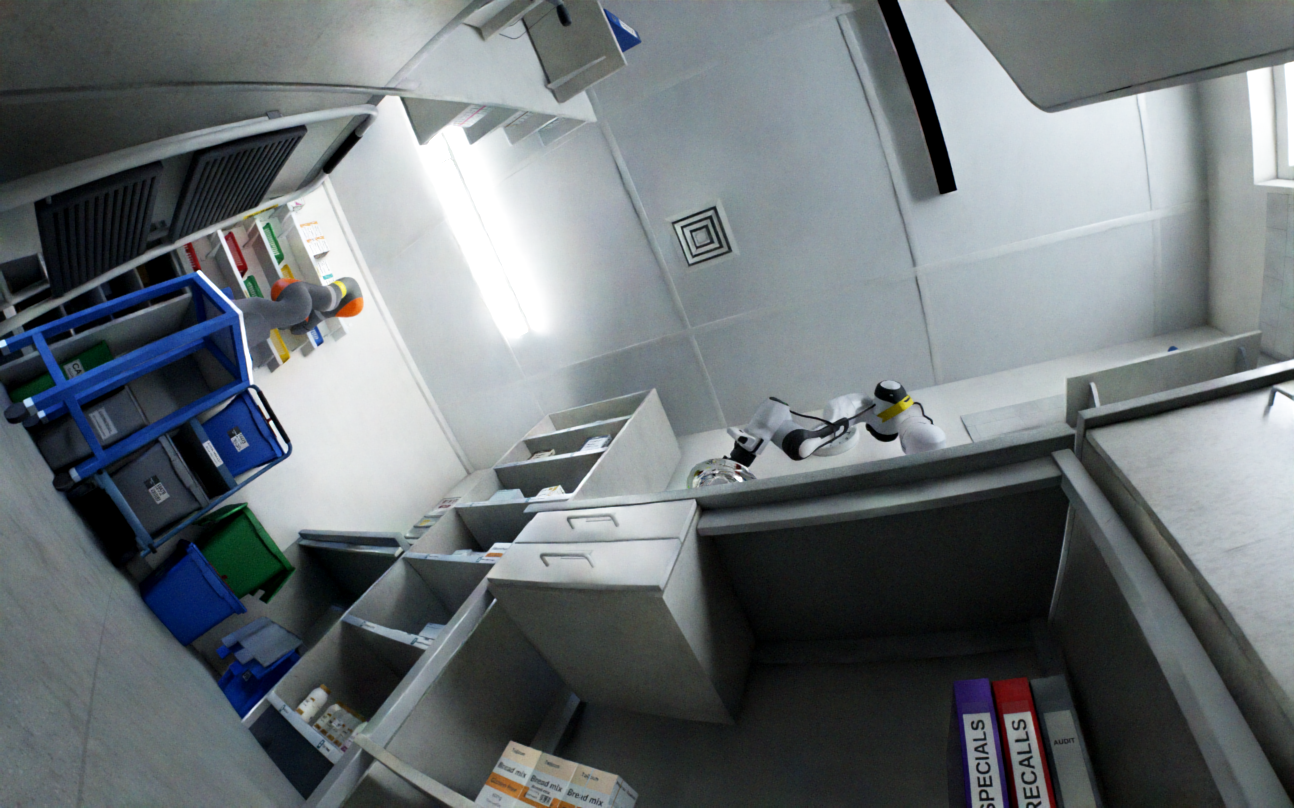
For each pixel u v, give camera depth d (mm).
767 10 1492
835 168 1724
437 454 3308
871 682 918
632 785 896
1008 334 1739
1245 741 175
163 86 386
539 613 930
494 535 1889
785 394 2306
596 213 2202
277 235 2371
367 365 2897
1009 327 1725
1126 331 1484
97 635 383
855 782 718
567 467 1971
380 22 553
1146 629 333
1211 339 1196
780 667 1073
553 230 2327
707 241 2066
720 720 915
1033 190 1434
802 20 1465
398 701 697
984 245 1622
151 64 338
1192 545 331
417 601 1617
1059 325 1619
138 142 438
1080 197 1356
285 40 467
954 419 1693
